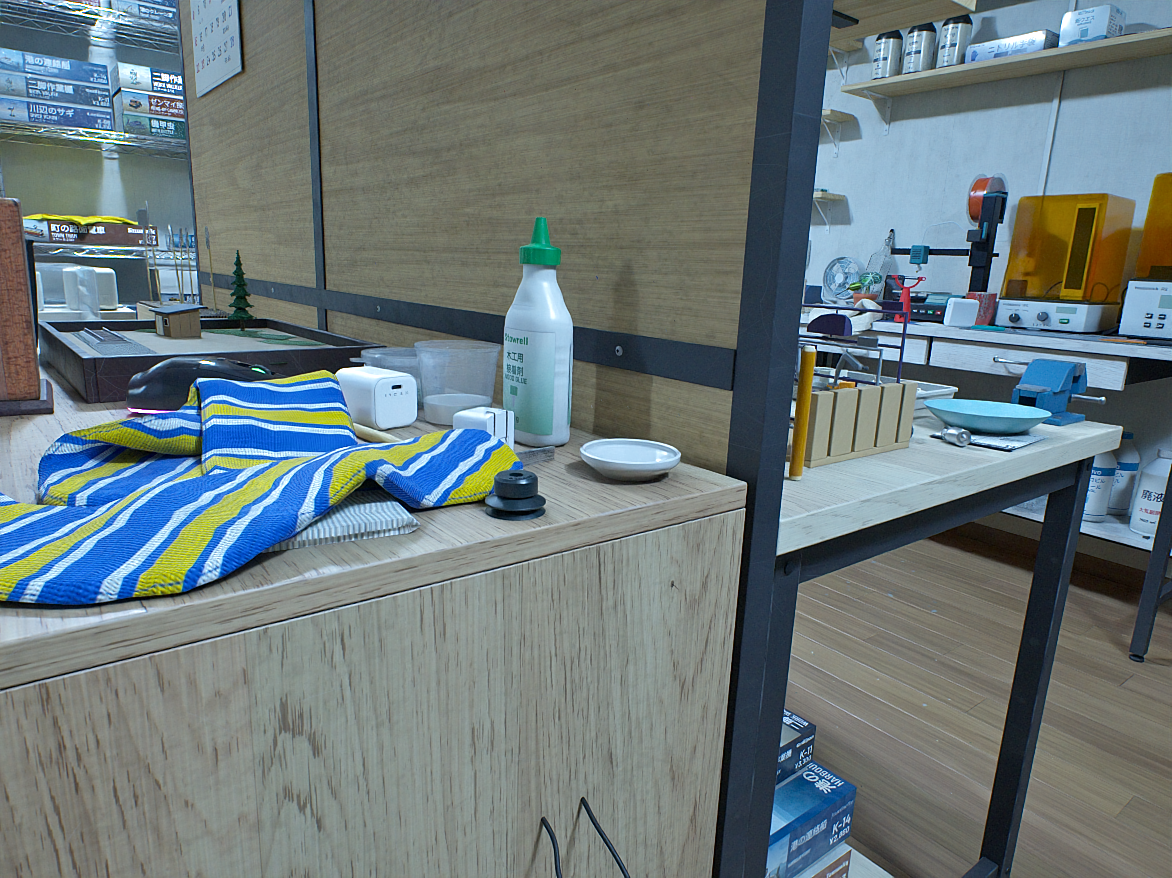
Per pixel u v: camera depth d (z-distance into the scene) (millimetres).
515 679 367
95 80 2429
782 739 790
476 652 349
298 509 313
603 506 391
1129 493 2122
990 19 2388
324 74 908
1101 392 2265
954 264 2563
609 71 514
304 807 311
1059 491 852
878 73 2541
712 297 465
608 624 399
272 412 443
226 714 283
